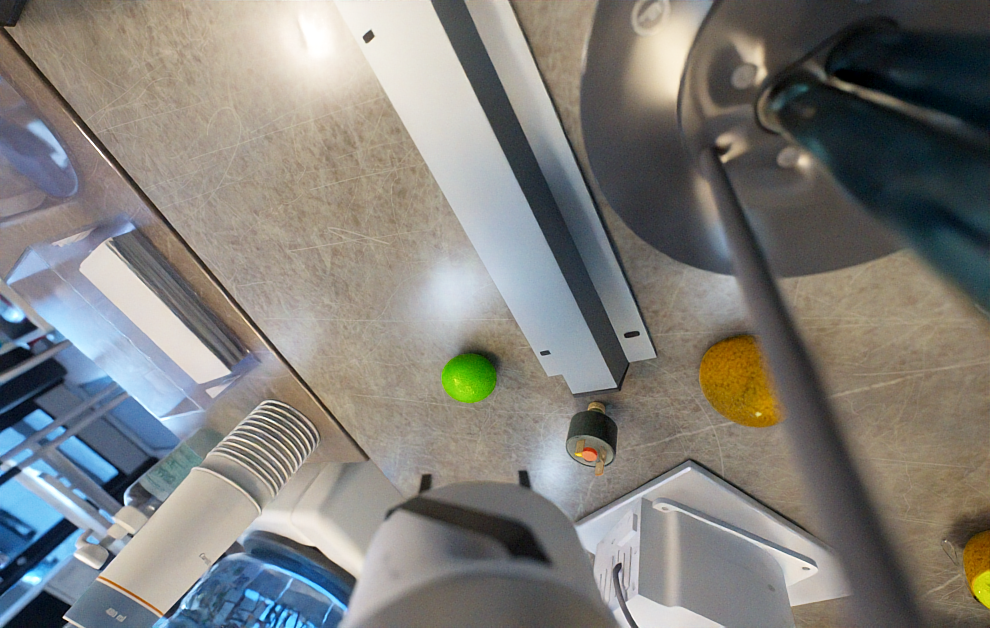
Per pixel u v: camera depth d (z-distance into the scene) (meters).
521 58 0.188
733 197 0.106
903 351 0.210
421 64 0.182
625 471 0.338
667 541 0.310
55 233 0.435
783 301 0.068
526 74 0.191
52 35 0.272
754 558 0.306
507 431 0.359
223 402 0.542
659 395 0.279
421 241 0.270
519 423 0.347
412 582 0.086
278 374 0.452
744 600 0.280
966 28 0.112
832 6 0.117
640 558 0.297
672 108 0.153
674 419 0.288
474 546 0.108
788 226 0.164
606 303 0.248
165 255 0.392
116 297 0.416
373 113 0.230
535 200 0.208
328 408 0.439
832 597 0.329
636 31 0.143
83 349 0.596
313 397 0.459
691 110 0.142
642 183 0.172
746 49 0.128
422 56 0.180
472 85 0.181
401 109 0.220
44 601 2.955
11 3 0.255
